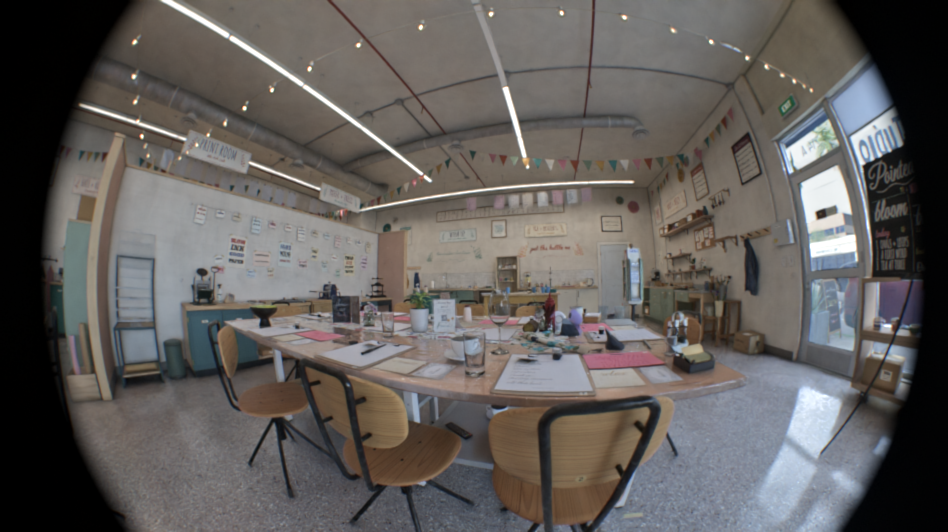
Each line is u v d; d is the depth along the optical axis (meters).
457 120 3.642
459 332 1.274
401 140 4.119
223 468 0.520
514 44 2.072
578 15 1.539
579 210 6.540
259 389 0.865
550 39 1.945
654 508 0.568
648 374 0.523
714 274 3.107
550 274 6.406
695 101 2.302
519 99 3.107
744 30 0.747
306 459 0.903
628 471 0.300
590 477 0.360
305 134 3.321
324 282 3.802
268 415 0.682
